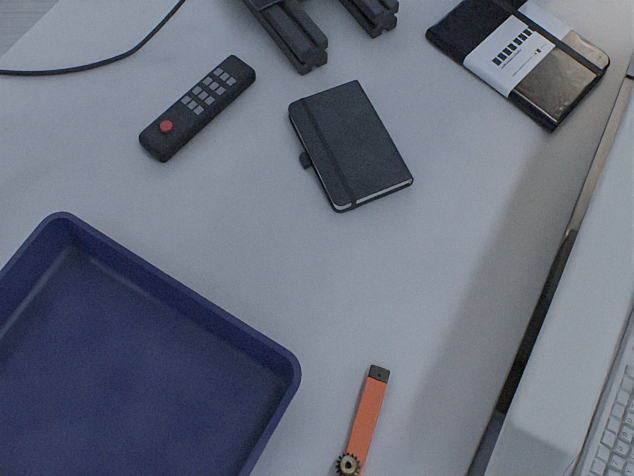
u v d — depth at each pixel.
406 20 0.855
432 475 0.584
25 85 0.788
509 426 0.412
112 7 0.855
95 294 0.656
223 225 0.701
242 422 0.599
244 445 0.589
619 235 0.466
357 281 0.674
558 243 0.701
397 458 0.590
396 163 0.725
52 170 0.729
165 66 0.807
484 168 0.746
